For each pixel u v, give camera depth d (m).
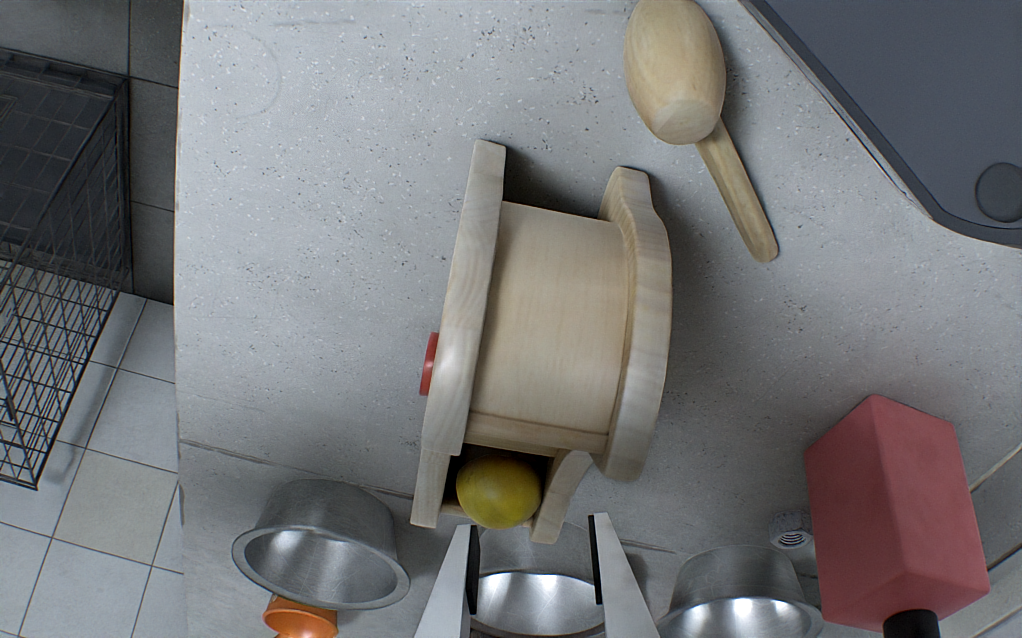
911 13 0.186
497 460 0.465
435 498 0.479
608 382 0.330
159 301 1.916
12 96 1.495
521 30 0.382
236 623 0.924
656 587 0.775
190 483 0.700
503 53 0.392
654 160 0.430
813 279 0.482
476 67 0.398
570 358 0.329
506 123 0.421
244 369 0.579
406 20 0.382
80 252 1.801
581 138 0.424
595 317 0.333
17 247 1.818
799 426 0.583
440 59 0.396
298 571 0.725
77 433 1.664
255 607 0.883
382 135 0.430
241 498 0.710
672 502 0.664
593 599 0.730
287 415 0.615
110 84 1.469
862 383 0.545
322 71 0.404
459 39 0.388
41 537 1.513
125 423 1.712
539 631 0.743
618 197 0.399
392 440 0.627
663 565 0.742
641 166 0.434
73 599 1.466
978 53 0.174
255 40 0.393
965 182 0.177
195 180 0.459
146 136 1.574
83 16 1.380
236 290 0.521
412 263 0.495
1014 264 0.459
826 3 0.203
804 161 0.423
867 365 0.532
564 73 0.397
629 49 0.344
